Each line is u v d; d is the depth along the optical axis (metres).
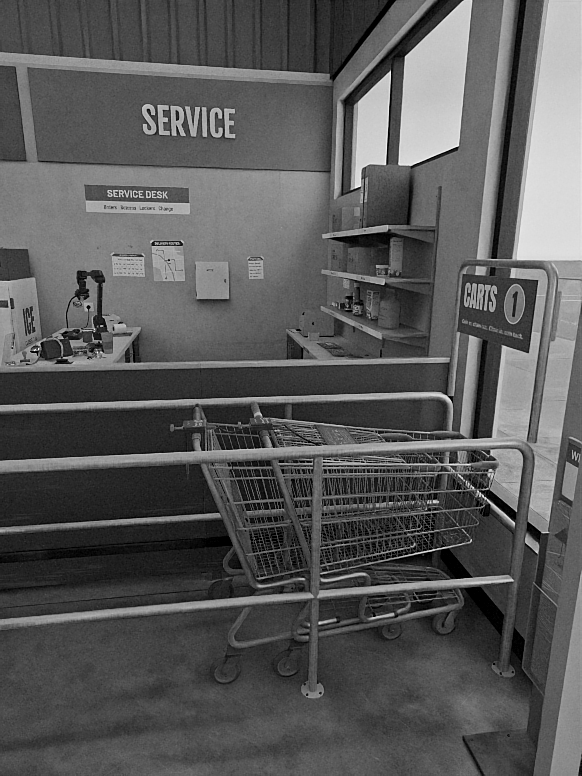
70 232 5.080
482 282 2.246
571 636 0.715
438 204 2.892
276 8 4.926
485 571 2.542
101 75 4.773
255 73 4.986
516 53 2.305
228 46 4.918
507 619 2.154
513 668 2.232
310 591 1.998
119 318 5.112
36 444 2.539
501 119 2.385
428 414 2.806
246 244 5.345
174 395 2.578
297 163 5.198
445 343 2.881
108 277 5.230
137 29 4.805
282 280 5.488
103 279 4.428
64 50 4.764
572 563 0.706
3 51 4.701
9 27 4.665
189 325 5.462
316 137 5.165
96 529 2.691
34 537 2.653
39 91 4.735
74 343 4.397
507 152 2.385
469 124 2.569
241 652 2.094
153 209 5.133
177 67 4.880
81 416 2.537
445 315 2.872
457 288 2.483
